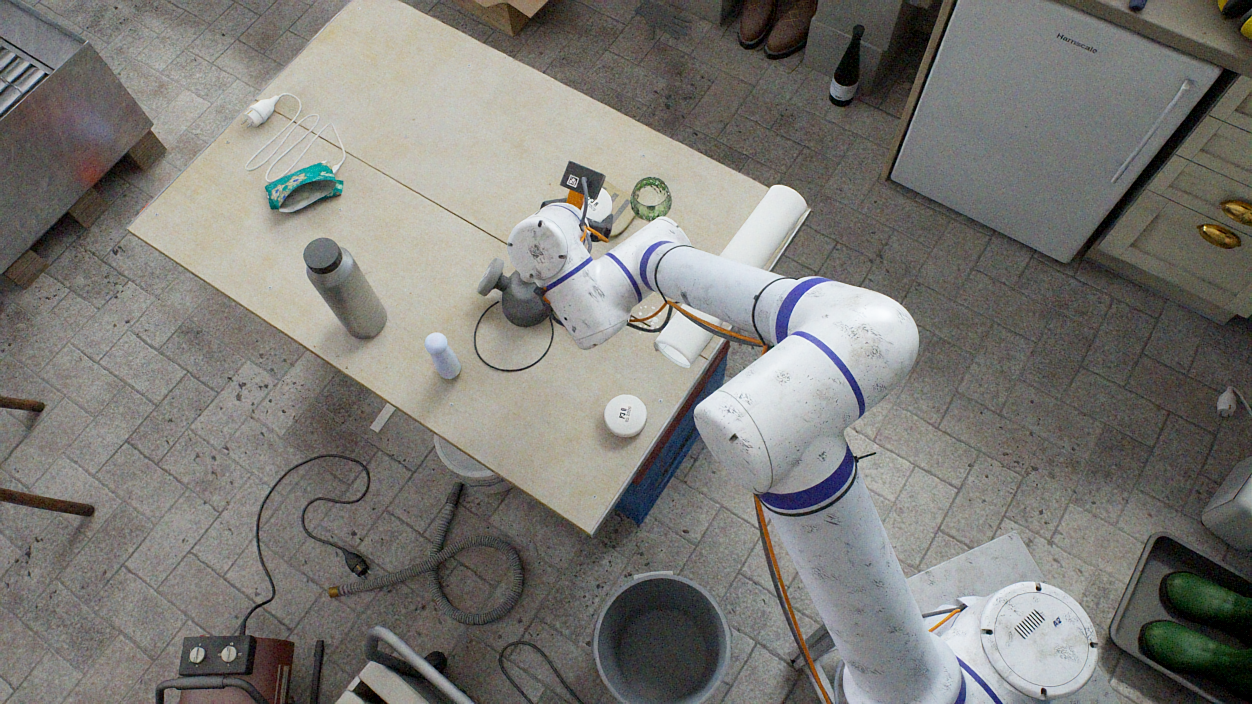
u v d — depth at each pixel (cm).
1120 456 240.2
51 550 243.8
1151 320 255.4
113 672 230.2
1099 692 150.8
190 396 260.1
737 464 99.7
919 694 118.9
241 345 266.0
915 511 236.9
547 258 145.9
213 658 200.7
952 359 253.5
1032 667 126.4
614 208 190.5
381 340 182.1
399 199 195.5
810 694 220.2
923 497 238.3
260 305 186.6
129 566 241.0
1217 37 183.6
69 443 256.1
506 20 302.4
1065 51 203.6
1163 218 228.3
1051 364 251.5
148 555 242.0
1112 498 235.8
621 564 235.0
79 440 256.3
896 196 275.7
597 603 231.3
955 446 243.4
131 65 311.4
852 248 269.2
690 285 134.1
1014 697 126.0
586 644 227.3
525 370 177.9
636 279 150.3
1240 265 226.2
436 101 205.8
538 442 171.8
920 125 247.8
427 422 174.5
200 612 235.2
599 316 148.7
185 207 197.4
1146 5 187.8
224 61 310.2
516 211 192.9
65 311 273.4
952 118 239.1
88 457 254.1
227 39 314.1
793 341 101.6
